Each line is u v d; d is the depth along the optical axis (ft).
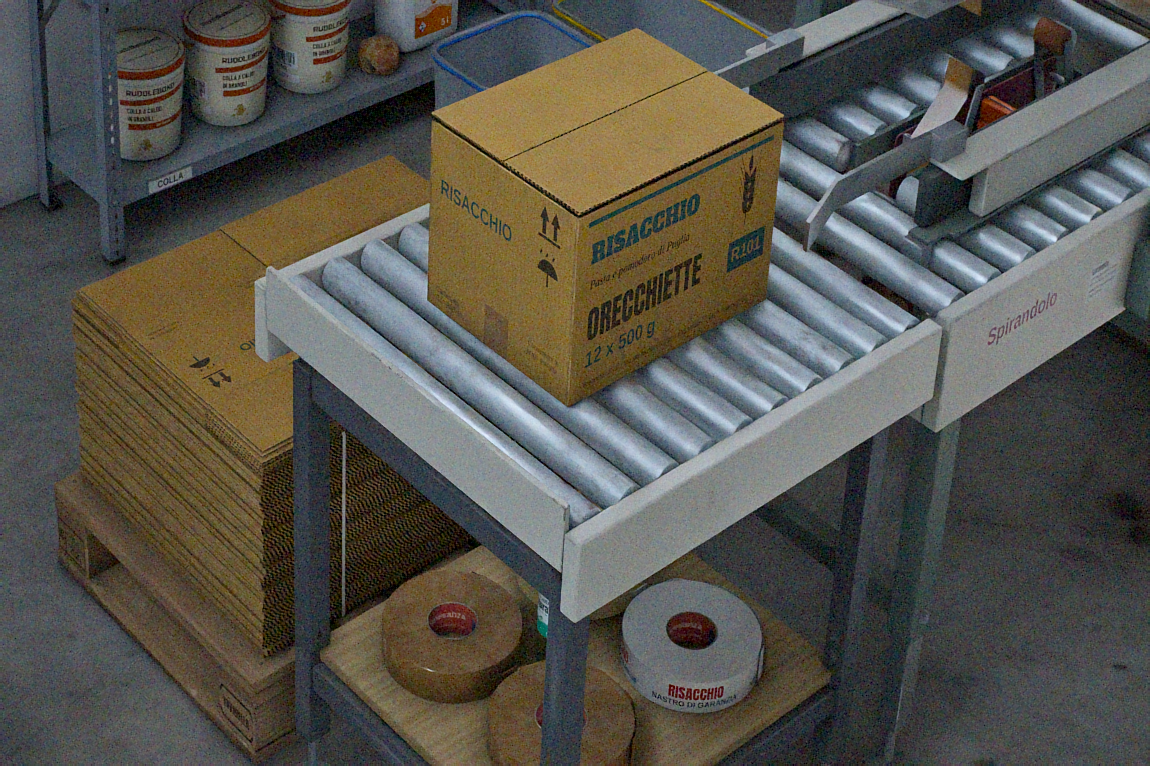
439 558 12.380
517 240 9.631
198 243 12.538
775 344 10.391
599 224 9.388
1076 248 11.125
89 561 12.624
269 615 11.523
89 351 12.147
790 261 10.858
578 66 10.271
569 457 9.473
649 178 9.520
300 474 10.749
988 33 13.002
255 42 15.727
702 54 14.405
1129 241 11.517
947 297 10.657
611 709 10.780
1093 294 11.439
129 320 11.896
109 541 12.303
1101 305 11.555
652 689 11.066
